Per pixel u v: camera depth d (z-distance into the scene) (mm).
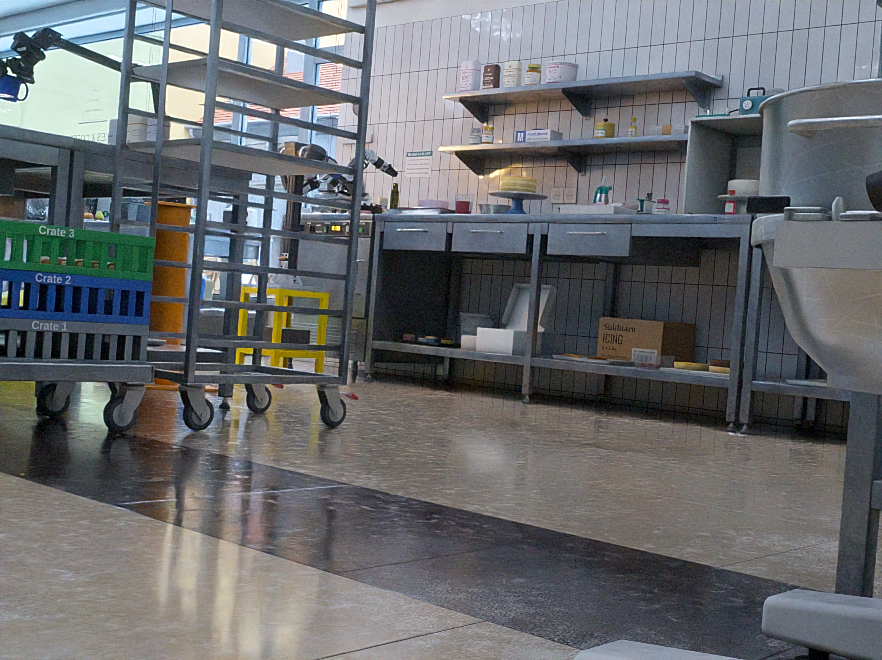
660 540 2194
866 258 968
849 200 1035
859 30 5195
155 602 1480
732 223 4800
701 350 5651
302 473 2691
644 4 5956
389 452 3211
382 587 1654
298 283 6131
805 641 1367
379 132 7204
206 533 1931
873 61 5147
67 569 1614
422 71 6982
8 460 2541
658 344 5421
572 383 6150
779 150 1114
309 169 3725
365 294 6222
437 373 6793
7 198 5048
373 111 7248
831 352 1106
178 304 4790
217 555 1774
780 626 1388
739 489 3013
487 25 6655
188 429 3380
